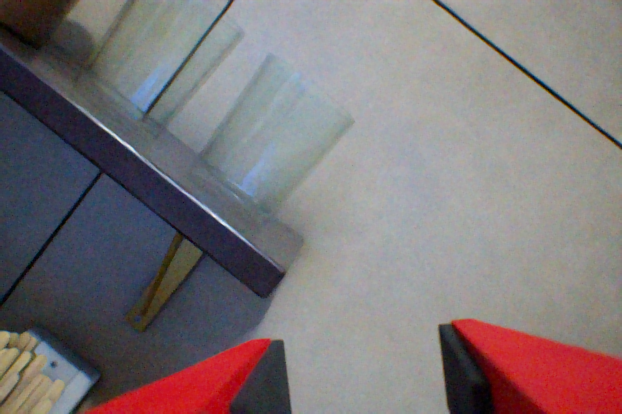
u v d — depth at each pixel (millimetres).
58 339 568
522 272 545
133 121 456
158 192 365
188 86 553
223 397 68
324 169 550
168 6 551
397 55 543
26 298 568
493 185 543
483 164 543
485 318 548
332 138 549
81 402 569
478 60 540
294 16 546
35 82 366
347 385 556
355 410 557
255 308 558
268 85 549
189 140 555
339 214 551
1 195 565
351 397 557
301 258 554
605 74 535
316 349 557
